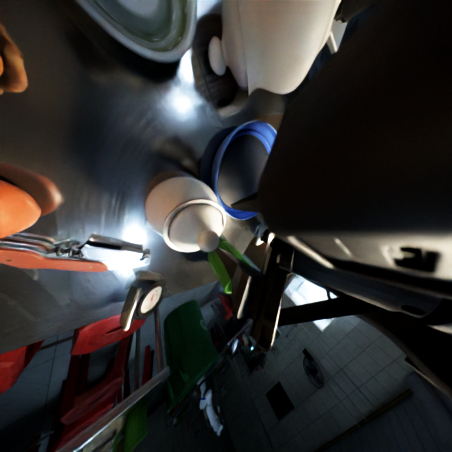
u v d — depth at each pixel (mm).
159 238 175
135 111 101
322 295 4929
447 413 1442
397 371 2016
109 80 86
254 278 82
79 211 109
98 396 749
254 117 175
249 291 78
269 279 89
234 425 3771
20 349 388
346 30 1046
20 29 61
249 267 114
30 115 74
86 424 825
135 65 89
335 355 2563
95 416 846
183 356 1187
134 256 153
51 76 72
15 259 91
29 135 77
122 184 119
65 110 81
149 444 3096
